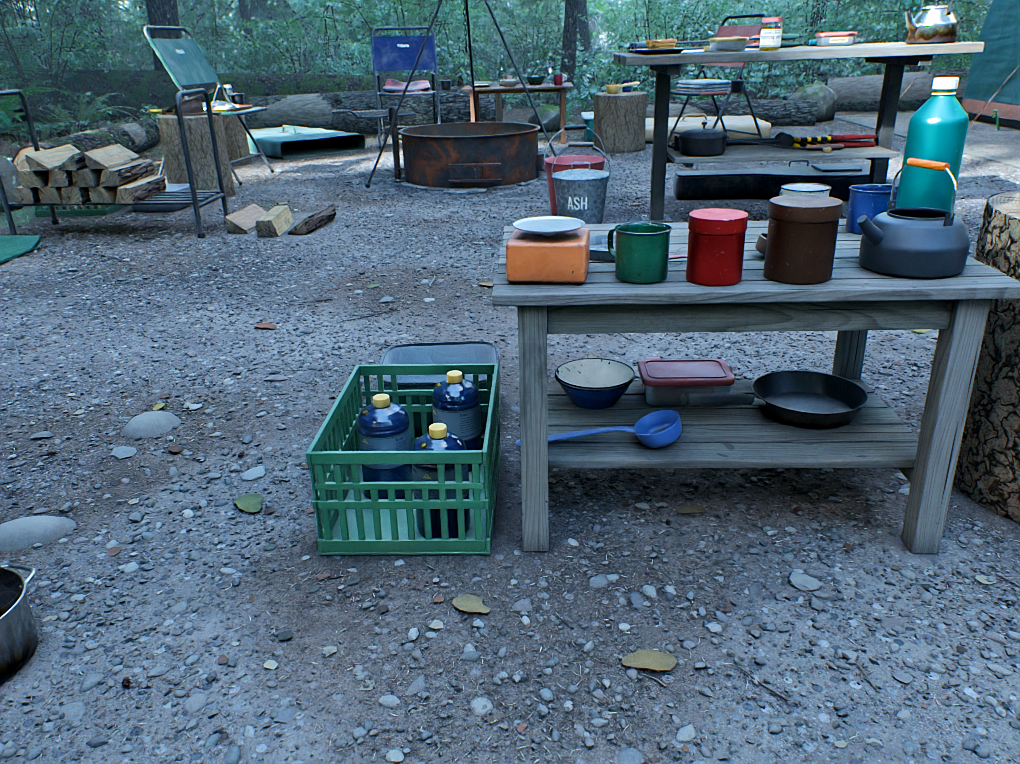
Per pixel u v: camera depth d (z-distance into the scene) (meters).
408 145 5.037
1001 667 1.160
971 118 7.530
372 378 2.201
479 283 3.015
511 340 2.455
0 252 3.594
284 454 1.803
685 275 1.312
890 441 1.465
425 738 1.065
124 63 14.111
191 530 1.534
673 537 1.474
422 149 4.942
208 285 3.096
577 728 1.072
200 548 1.479
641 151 6.311
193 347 2.459
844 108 8.698
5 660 1.171
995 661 1.176
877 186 1.564
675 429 1.426
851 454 1.419
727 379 1.587
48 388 2.196
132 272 3.288
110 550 1.478
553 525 1.519
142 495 1.657
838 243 1.480
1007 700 1.107
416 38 6.899
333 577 1.385
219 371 2.276
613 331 1.287
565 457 1.432
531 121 7.882
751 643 1.213
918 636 1.221
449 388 1.634
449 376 1.640
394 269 3.241
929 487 1.357
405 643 1.231
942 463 1.339
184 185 4.591
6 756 1.062
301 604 1.322
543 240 1.273
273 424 1.951
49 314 2.790
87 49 9.997
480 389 1.740
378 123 6.803
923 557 1.398
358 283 3.075
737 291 1.226
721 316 1.272
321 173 5.650
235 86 9.881
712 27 11.852
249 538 1.502
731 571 1.375
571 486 1.642
